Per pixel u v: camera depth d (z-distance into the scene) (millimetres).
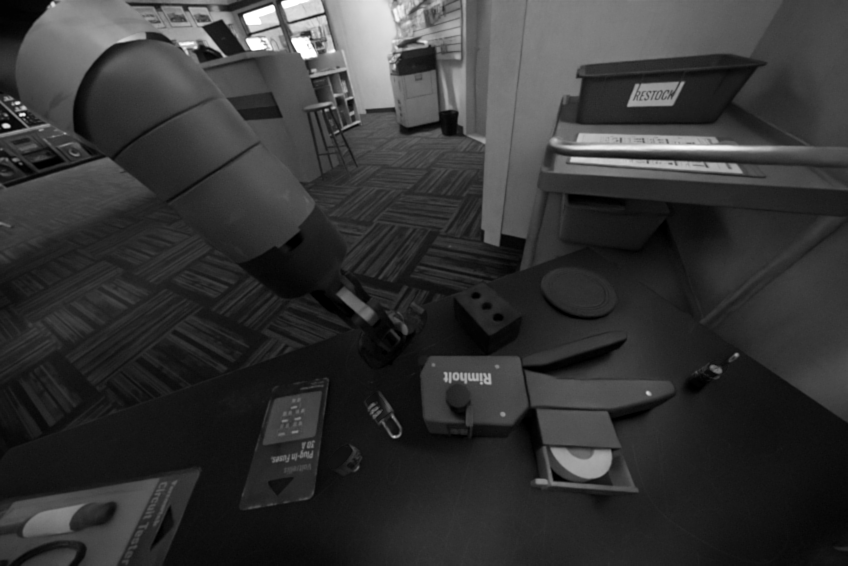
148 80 108
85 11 96
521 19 925
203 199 135
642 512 201
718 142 519
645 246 819
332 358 343
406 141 3808
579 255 432
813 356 409
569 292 366
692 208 851
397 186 2618
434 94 4018
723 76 547
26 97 100
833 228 356
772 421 232
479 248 1710
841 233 410
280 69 2424
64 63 95
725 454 220
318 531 217
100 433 302
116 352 1420
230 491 245
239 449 272
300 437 272
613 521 199
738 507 195
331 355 347
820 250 435
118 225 2838
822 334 403
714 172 432
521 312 361
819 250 437
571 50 921
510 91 1095
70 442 298
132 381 1262
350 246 1915
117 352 1419
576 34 888
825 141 467
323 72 4024
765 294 519
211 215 141
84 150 6432
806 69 539
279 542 214
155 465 269
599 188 447
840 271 399
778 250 513
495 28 989
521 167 1299
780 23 640
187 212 140
